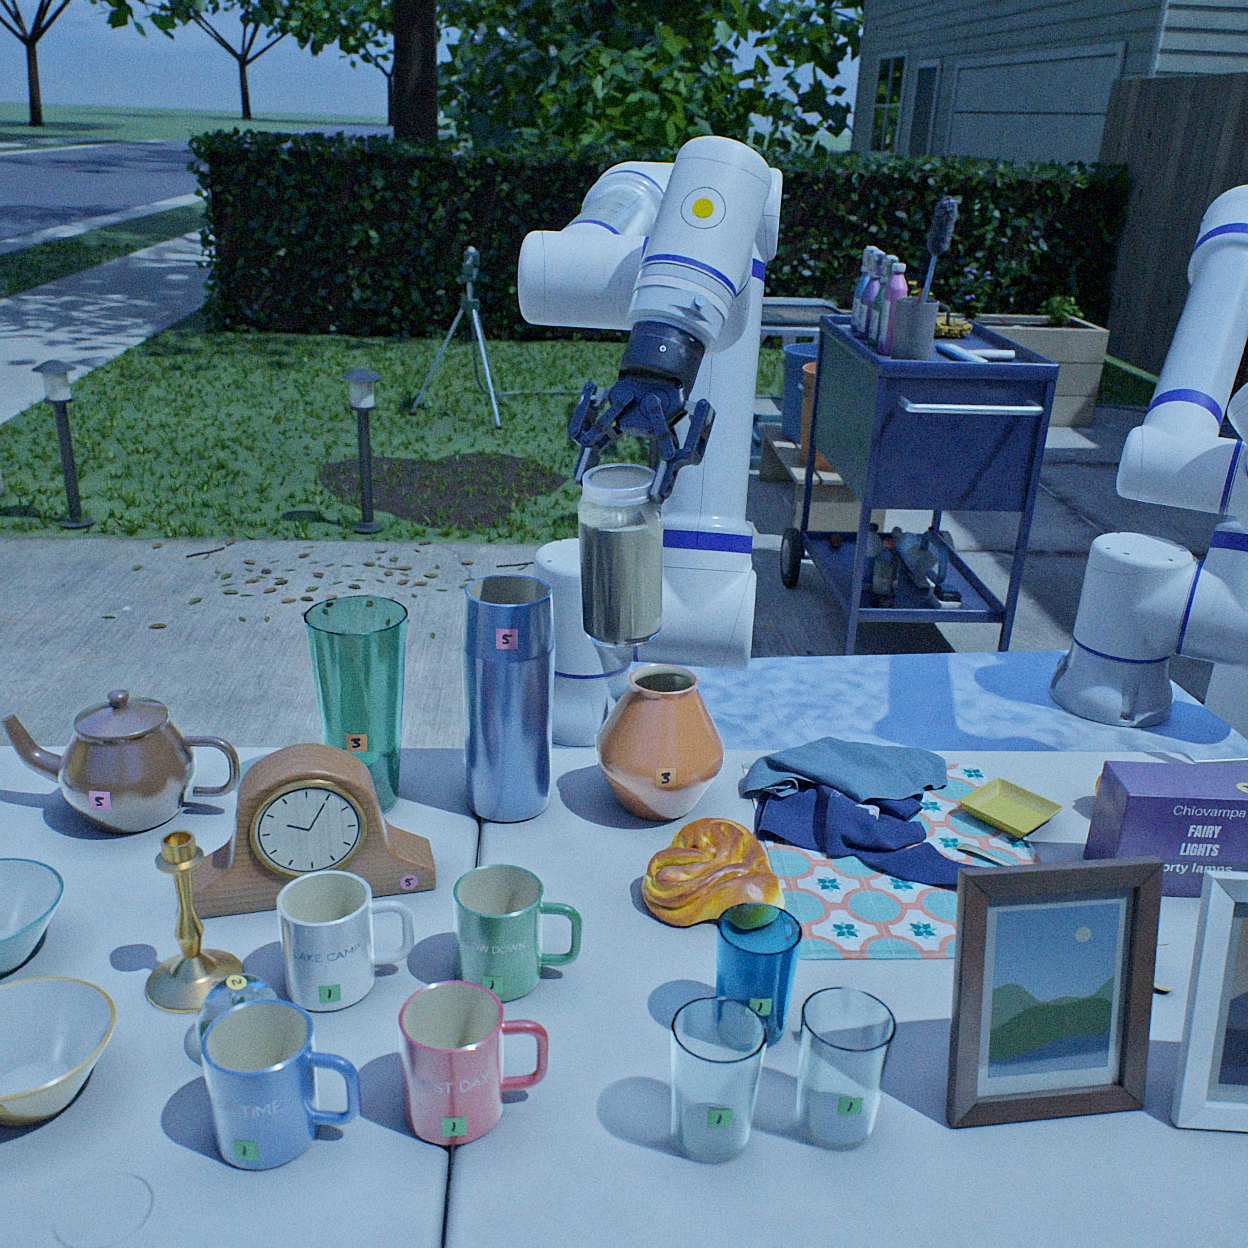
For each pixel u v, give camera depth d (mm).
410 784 1404
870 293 3522
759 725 1959
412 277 7995
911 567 3712
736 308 1290
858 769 1434
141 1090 959
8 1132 916
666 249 1157
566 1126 941
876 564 3464
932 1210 881
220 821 1318
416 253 7990
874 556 3579
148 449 5407
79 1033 972
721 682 2102
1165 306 7617
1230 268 1815
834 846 1291
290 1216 856
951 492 3272
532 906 1043
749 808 1383
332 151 7718
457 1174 898
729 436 1791
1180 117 7467
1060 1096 961
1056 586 4214
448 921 1172
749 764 1475
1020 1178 911
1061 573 4339
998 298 8349
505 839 1306
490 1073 908
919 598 3584
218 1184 879
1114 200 8113
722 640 1792
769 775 1408
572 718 1859
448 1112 903
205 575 4012
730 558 1795
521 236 8010
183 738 1287
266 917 1167
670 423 1166
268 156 7720
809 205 8034
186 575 4006
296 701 3199
